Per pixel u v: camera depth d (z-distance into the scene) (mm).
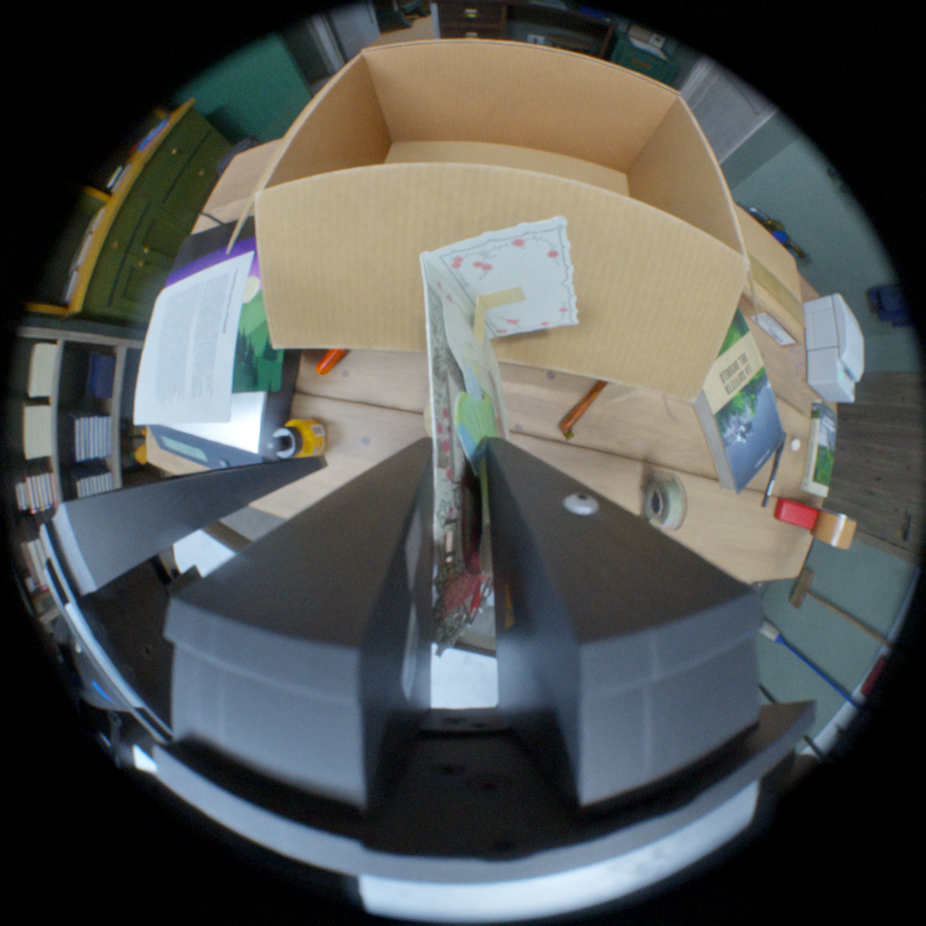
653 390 209
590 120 186
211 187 693
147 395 261
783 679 754
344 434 336
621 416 326
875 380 476
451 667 334
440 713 58
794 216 372
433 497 92
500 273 111
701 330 167
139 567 58
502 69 126
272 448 252
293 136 113
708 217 144
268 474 80
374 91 156
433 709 63
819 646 600
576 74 113
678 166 154
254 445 269
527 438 332
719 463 319
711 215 140
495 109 200
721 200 120
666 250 135
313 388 329
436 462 92
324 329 200
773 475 321
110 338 533
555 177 118
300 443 284
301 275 169
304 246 154
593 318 179
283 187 120
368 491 54
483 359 131
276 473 82
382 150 257
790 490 333
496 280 116
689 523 343
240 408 264
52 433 306
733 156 393
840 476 817
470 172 122
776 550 349
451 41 84
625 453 332
